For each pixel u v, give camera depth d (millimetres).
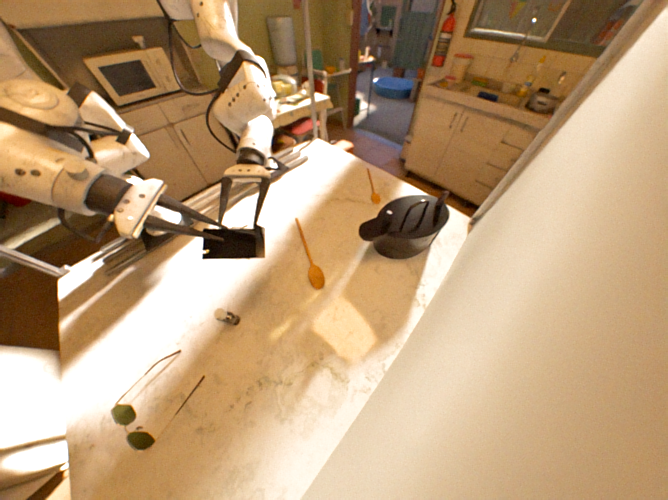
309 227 702
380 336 479
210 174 1768
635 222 99
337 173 909
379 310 521
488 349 155
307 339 475
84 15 873
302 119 1935
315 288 560
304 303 532
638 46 236
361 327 493
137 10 989
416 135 1678
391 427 213
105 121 435
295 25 1916
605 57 318
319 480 293
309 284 567
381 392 349
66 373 407
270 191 827
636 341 68
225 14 362
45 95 207
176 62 1425
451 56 1512
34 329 1074
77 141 246
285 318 506
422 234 524
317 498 247
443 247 650
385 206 588
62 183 206
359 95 3878
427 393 197
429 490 108
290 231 691
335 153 1023
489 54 1345
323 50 2312
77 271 578
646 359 62
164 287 551
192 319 497
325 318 507
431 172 1785
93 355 433
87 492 297
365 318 508
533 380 99
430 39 4563
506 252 253
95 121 421
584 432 65
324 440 356
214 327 486
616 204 120
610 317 82
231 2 444
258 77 377
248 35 1677
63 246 1482
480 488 84
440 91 1318
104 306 510
